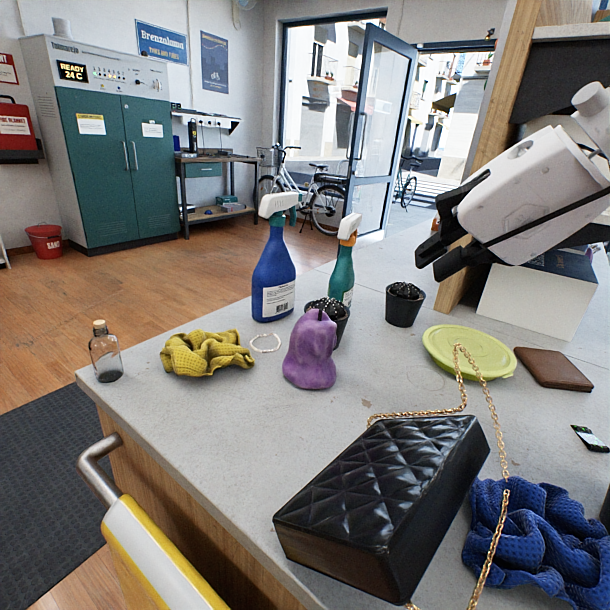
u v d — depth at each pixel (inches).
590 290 28.20
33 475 50.58
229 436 18.11
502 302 32.20
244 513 14.57
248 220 199.44
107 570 40.91
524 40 23.85
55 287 104.84
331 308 24.73
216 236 165.94
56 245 123.55
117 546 16.30
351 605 12.01
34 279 108.55
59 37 100.50
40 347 77.97
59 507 46.81
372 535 9.74
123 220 132.63
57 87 103.87
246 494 15.33
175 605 14.14
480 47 130.66
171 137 137.58
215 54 162.68
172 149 139.52
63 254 129.33
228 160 160.01
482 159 27.51
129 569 15.91
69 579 39.82
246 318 29.39
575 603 11.96
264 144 202.97
